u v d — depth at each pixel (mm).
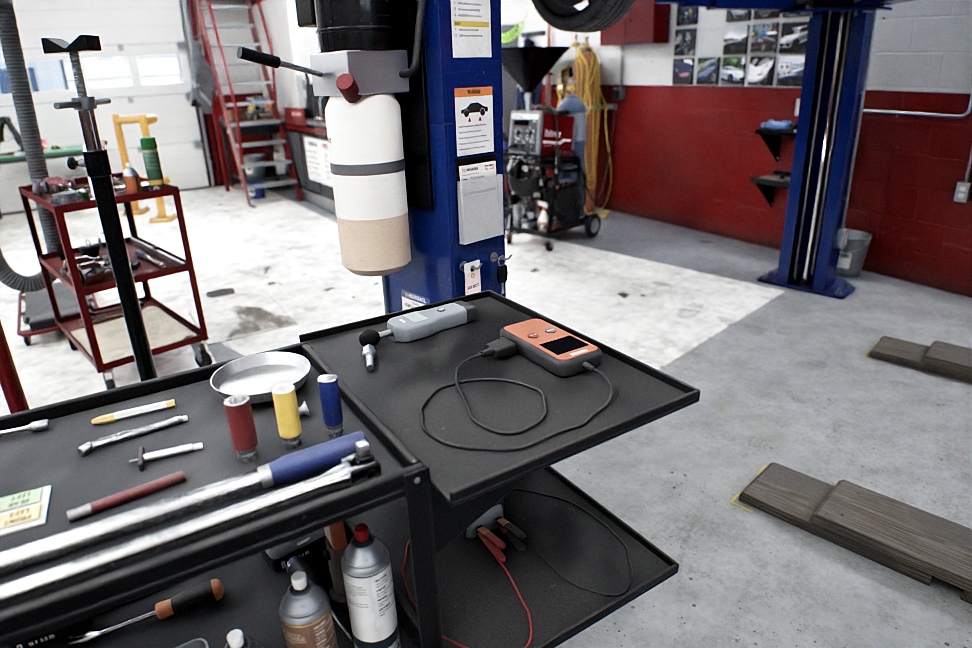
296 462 741
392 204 1427
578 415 884
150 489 729
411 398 945
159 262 2911
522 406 913
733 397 2629
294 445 817
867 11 3054
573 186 5019
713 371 2859
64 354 3249
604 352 1073
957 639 1455
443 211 1477
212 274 4533
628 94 5631
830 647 1463
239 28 7980
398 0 1367
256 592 1016
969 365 2655
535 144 4543
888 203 3951
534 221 5067
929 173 3701
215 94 7584
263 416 901
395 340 1141
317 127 6238
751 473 2131
